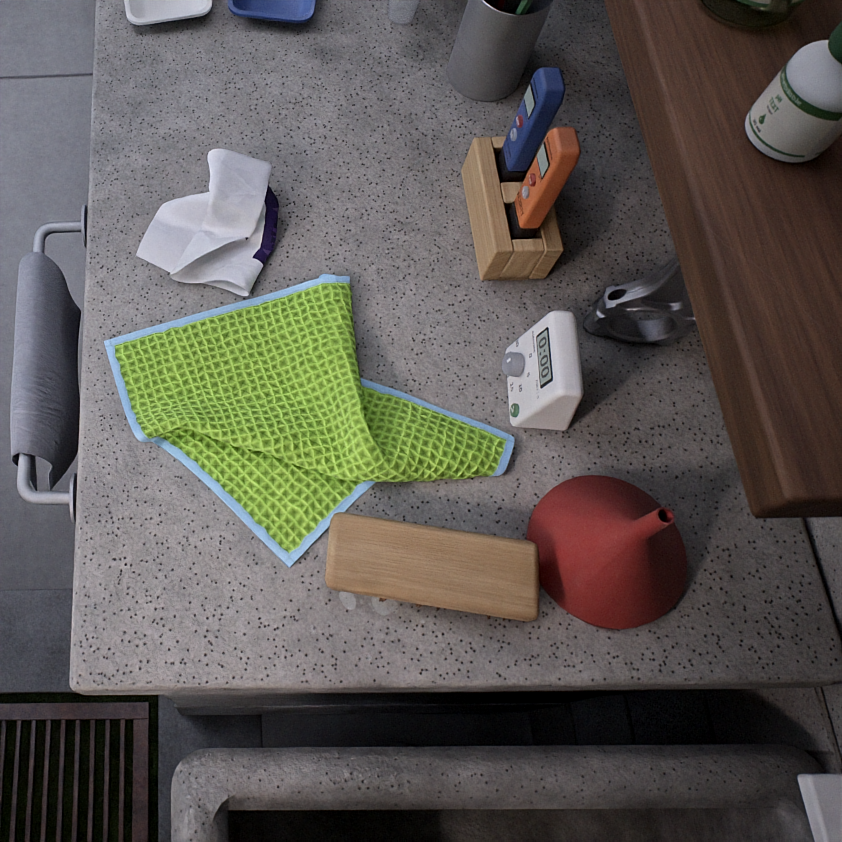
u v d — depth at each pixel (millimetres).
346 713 1477
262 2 1035
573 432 799
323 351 822
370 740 1469
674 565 716
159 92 988
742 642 717
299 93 977
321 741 1472
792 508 343
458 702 1266
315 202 916
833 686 735
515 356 792
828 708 742
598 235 882
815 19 431
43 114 2059
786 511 347
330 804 745
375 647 730
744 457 362
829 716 741
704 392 808
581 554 714
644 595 706
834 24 429
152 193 931
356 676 722
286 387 827
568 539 724
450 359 835
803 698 773
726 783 728
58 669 1539
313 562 762
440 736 1466
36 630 1569
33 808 1454
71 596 1591
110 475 804
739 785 727
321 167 934
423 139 942
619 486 752
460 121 950
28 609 1585
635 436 794
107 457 811
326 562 731
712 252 382
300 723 1485
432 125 949
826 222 384
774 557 744
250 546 770
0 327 1830
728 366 371
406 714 1483
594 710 1211
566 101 953
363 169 930
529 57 921
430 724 1475
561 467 786
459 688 732
